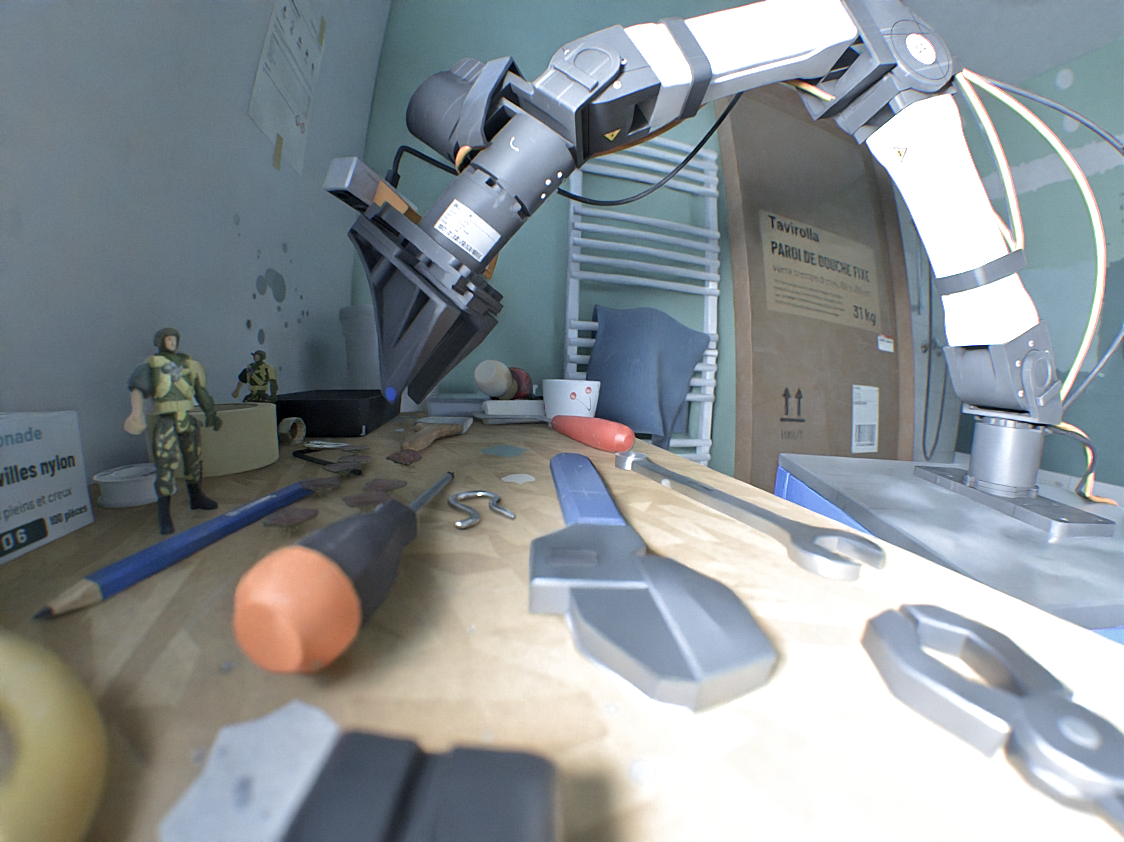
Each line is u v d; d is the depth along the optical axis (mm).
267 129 424
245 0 283
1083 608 98
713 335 1099
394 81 885
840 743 65
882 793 50
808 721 73
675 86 213
